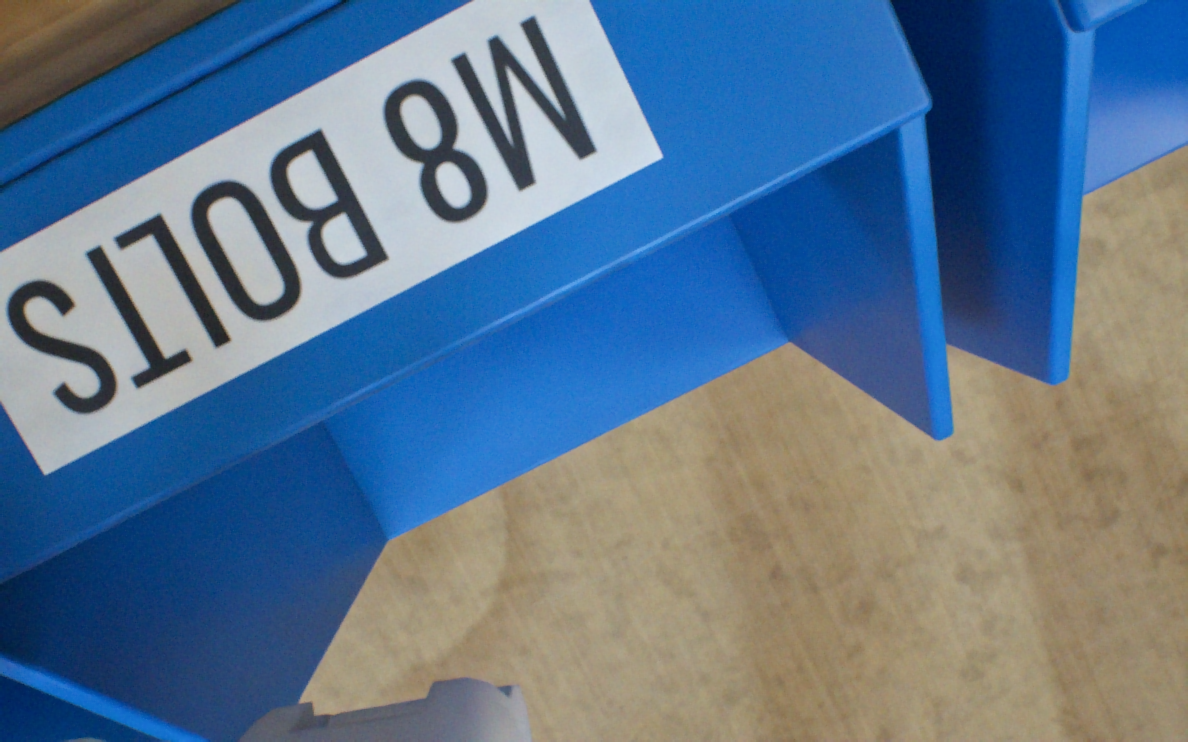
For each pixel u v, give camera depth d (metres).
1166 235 0.233
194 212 0.085
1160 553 0.245
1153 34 0.211
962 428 0.240
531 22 0.083
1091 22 0.083
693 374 0.222
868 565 0.245
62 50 0.075
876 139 0.094
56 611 0.112
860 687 0.250
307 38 0.083
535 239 0.086
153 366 0.087
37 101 0.083
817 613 0.247
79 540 0.090
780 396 0.238
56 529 0.089
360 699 0.250
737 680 0.249
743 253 0.218
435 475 0.225
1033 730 0.252
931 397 0.122
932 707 0.251
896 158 0.091
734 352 0.221
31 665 0.105
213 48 0.083
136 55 0.084
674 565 0.245
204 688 0.132
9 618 0.105
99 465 0.089
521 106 0.084
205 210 0.085
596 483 0.241
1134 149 0.215
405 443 0.224
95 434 0.088
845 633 0.248
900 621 0.247
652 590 0.246
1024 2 0.090
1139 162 0.215
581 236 0.086
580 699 0.250
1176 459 0.241
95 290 0.086
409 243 0.085
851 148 0.085
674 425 0.239
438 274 0.086
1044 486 0.242
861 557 0.245
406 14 0.083
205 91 0.084
